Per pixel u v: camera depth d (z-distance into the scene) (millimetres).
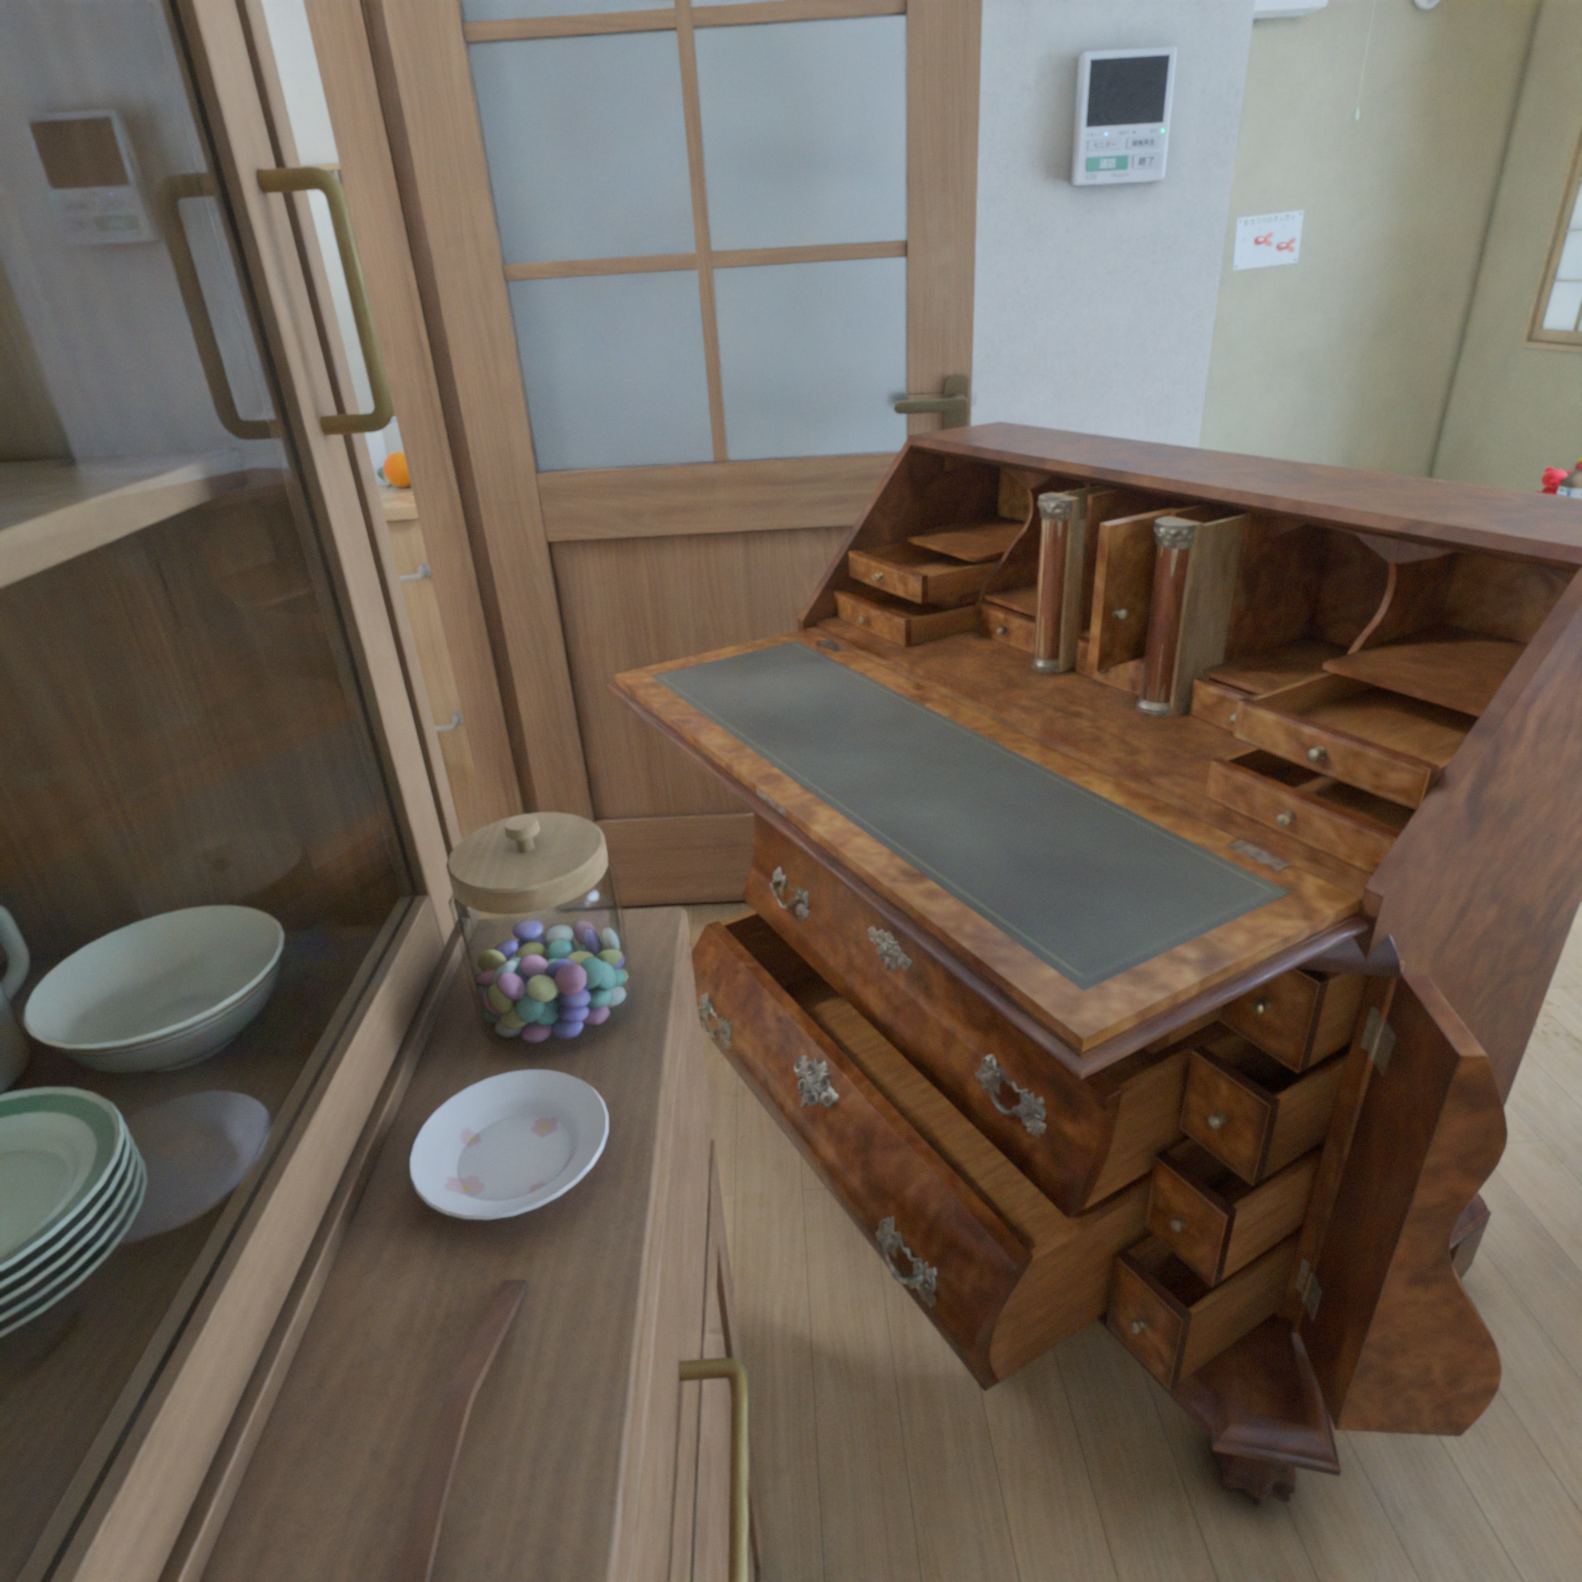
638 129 1661
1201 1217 1078
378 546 571
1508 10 4133
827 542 1973
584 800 2226
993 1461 1236
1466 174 4399
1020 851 1023
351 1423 396
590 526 1947
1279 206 4430
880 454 1887
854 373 1835
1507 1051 1220
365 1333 430
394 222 1746
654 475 1903
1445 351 4732
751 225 1726
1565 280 4105
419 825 616
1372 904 906
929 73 1613
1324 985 952
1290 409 4827
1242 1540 1146
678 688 1477
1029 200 1821
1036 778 1163
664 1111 540
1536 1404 1261
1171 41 1719
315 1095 473
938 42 1595
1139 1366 1331
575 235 1732
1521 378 4358
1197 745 1197
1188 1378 1173
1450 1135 887
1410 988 927
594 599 2025
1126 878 968
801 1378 1341
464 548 1991
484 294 1760
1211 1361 1187
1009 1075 1178
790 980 1814
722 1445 785
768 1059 1472
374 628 566
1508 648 1104
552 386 1845
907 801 1130
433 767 637
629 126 1659
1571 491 3483
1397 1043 952
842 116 1653
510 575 1991
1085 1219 1137
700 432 1882
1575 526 949
